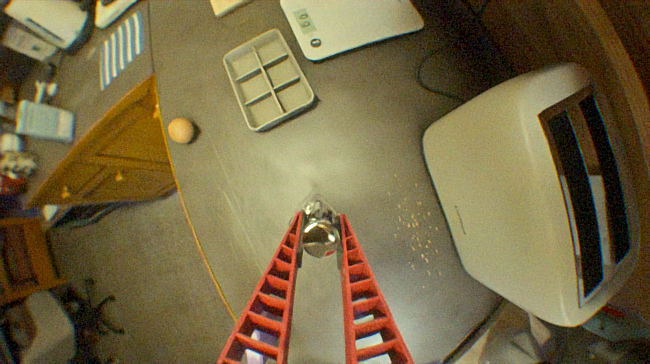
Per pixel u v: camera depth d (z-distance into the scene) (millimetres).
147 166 731
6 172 299
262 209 326
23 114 239
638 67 90
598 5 100
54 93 385
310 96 310
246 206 328
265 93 311
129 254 1337
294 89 325
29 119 253
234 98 336
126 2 349
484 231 200
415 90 315
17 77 399
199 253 1288
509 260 166
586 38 125
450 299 300
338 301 313
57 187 456
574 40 140
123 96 361
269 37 317
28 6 210
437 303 301
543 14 159
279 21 336
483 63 294
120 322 1337
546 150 115
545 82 116
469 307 296
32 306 723
